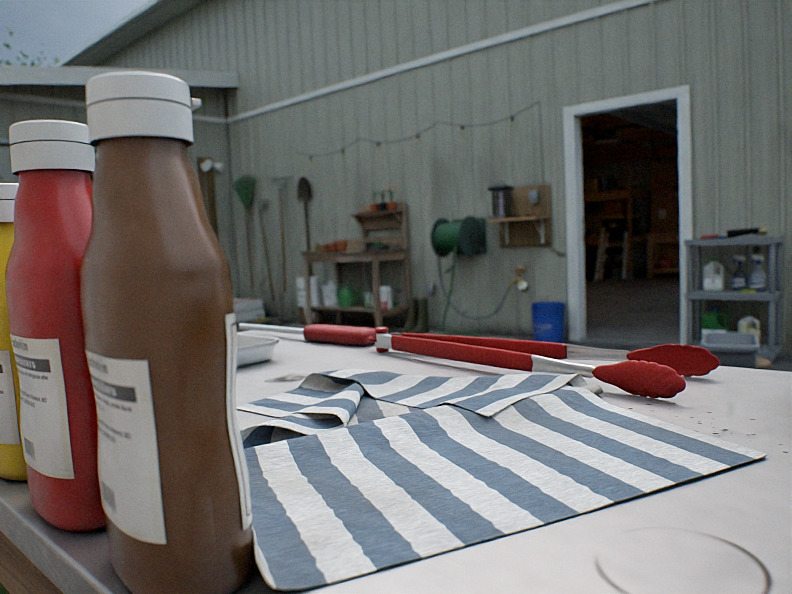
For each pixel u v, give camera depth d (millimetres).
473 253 5891
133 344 211
